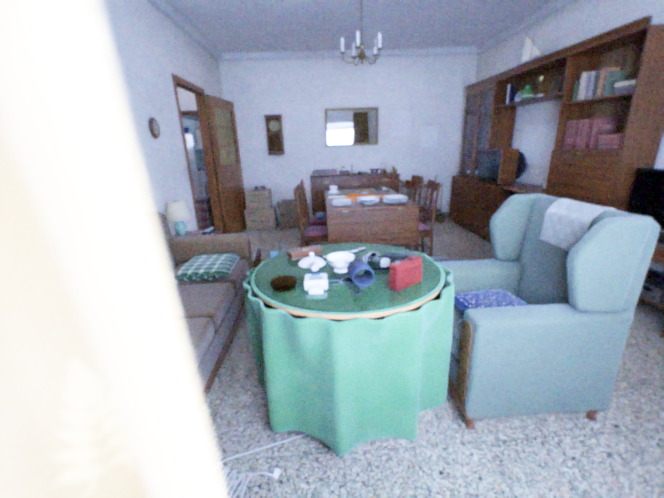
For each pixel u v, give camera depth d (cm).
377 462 148.2
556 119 375.4
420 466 145.7
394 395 140.2
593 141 298.8
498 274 200.2
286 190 593.2
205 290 228.5
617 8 294.3
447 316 151.0
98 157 9.3
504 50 469.8
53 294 20.3
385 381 138.2
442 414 172.9
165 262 274.3
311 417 146.3
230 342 224.8
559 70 365.1
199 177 825.3
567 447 152.0
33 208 19.0
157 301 10.8
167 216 306.9
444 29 443.7
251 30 420.4
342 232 325.3
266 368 142.1
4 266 18.3
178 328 11.2
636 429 159.9
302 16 380.9
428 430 163.6
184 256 289.8
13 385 19.6
